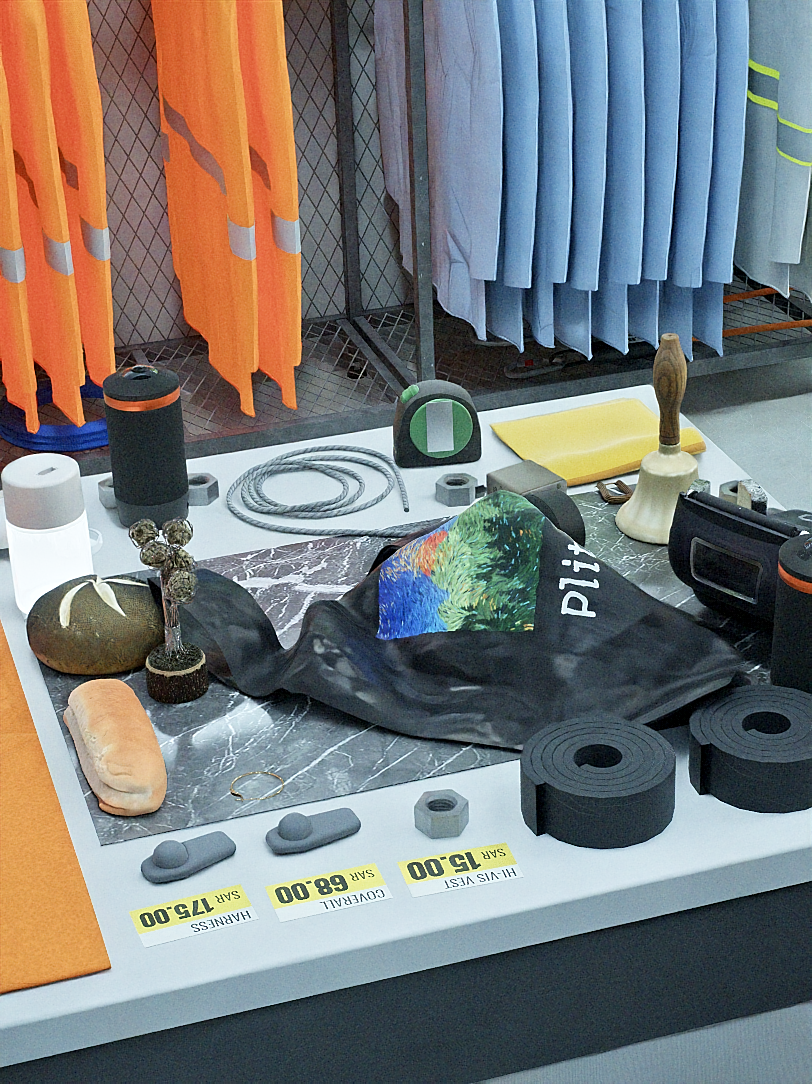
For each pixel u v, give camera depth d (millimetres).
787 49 3459
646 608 1525
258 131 3305
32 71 3063
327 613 1565
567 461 1830
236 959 1282
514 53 3316
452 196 3522
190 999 1268
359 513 1794
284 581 1691
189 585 1494
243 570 1709
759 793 1388
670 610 1537
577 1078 1495
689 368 3761
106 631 1558
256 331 3339
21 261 3163
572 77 3408
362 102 3849
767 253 3672
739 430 3786
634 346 3755
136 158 3797
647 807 1360
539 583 1521
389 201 3974
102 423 3529
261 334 3550
